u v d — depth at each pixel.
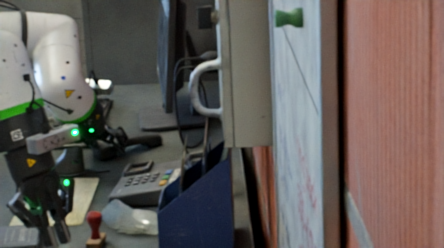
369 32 0.679
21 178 1.755
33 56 2.404
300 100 1.034
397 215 0.610
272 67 1.406
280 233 1.458
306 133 0.986
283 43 1.224
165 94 2.652
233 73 1.526
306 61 0.951
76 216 2.239
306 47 0.945
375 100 0.666
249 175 2.747
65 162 2.479
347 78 0.797
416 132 0.541
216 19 1.530
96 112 2.452
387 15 0.608
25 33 2.376
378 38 0.644
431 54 0.499
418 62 0.526
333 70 0.808
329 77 0.810
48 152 1.773
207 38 3.396
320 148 0.830
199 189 1.987
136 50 3.401
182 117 2.894
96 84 2.520
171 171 2.355
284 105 1.258
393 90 0.600
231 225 2.006
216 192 1.988
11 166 1.761
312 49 0.892
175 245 2.020
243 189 2.367
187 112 2.940
